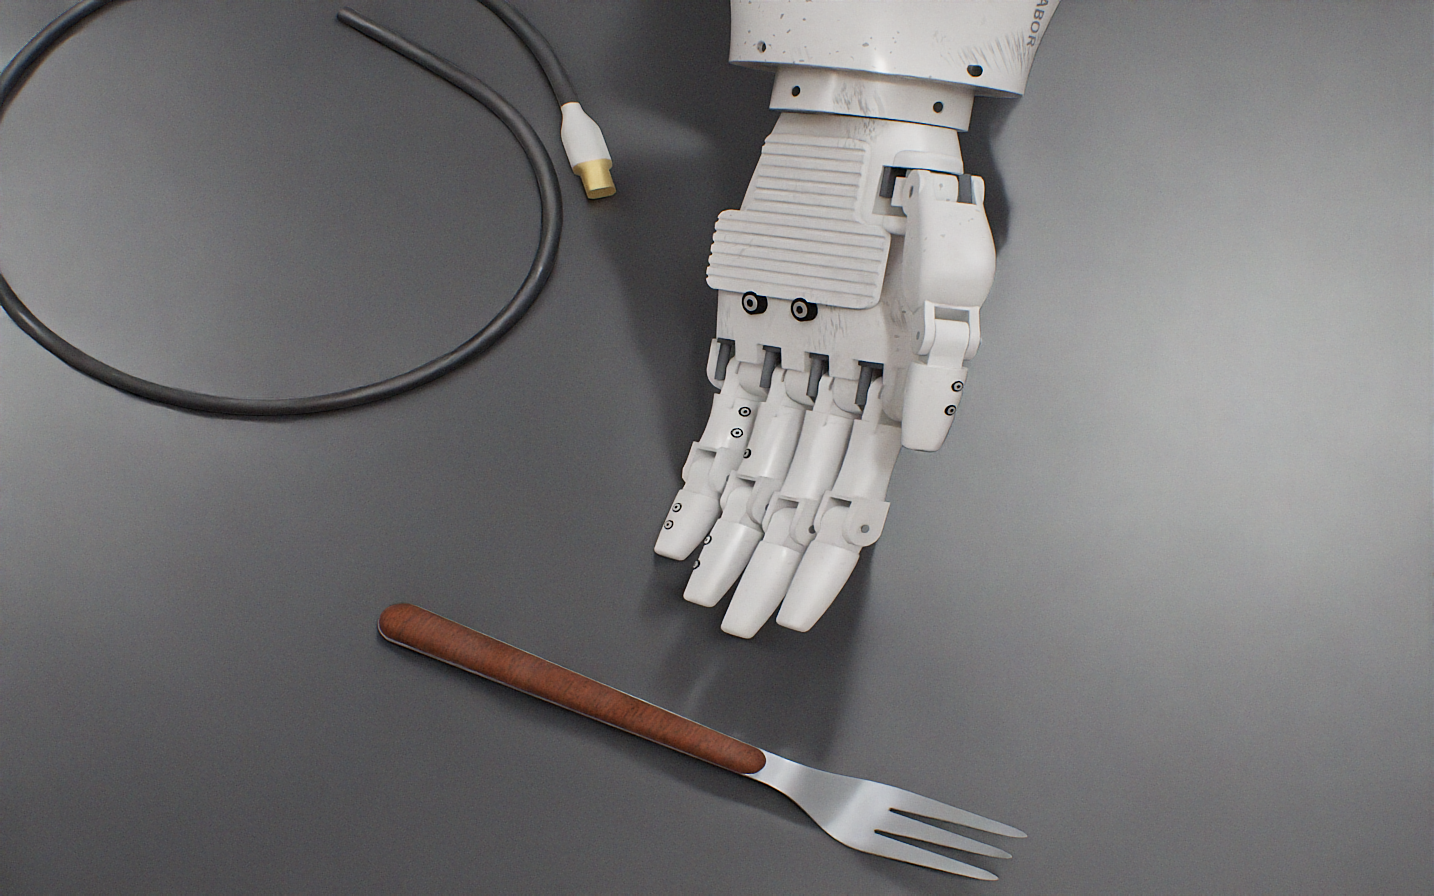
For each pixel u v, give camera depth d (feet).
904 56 2.664
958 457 3.040
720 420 2.888
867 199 2.718
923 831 2.840
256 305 3.137
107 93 3.256
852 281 2.716
